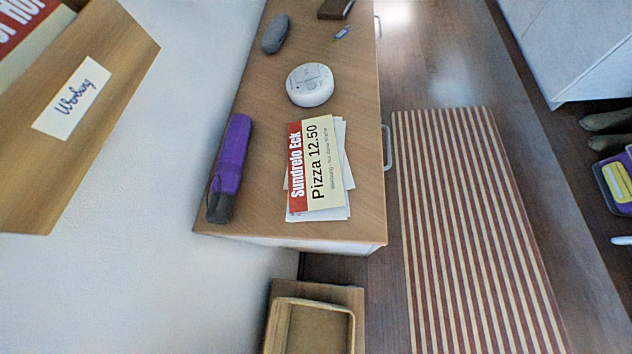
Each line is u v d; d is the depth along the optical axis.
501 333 0.880
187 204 0.395
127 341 0.292
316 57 0.547
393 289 1.026
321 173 0.382
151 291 0.326
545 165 1.130
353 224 0.346
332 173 0.377
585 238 0.964
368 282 1.060
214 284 0.467
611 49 0.901
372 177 0.374
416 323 0.949
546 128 1.213
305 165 0.396
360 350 0.606
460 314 0.932
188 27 0.399
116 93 0.228
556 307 0.881
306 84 0.456
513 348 0.854
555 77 1.157
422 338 0.923
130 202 0.296
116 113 0.228
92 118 0.208
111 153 0.274
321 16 0.609
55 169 0.182
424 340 0.919
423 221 1.126
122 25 0.235
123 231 0.287
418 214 1.146
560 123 1.210
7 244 0.193
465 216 1.096
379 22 0.705
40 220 0.174
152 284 0.327
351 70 0.501
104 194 0.266
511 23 1.488
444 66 1.557
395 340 0.942
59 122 0.185
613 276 0.891
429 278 1.012
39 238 0.212
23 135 0.165
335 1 0.610
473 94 1.406
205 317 0.439
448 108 1.393
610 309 0.851
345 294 0.673
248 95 0.536
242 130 0.433
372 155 0.393
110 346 0.272
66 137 0.189
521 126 1.248
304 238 0.353
